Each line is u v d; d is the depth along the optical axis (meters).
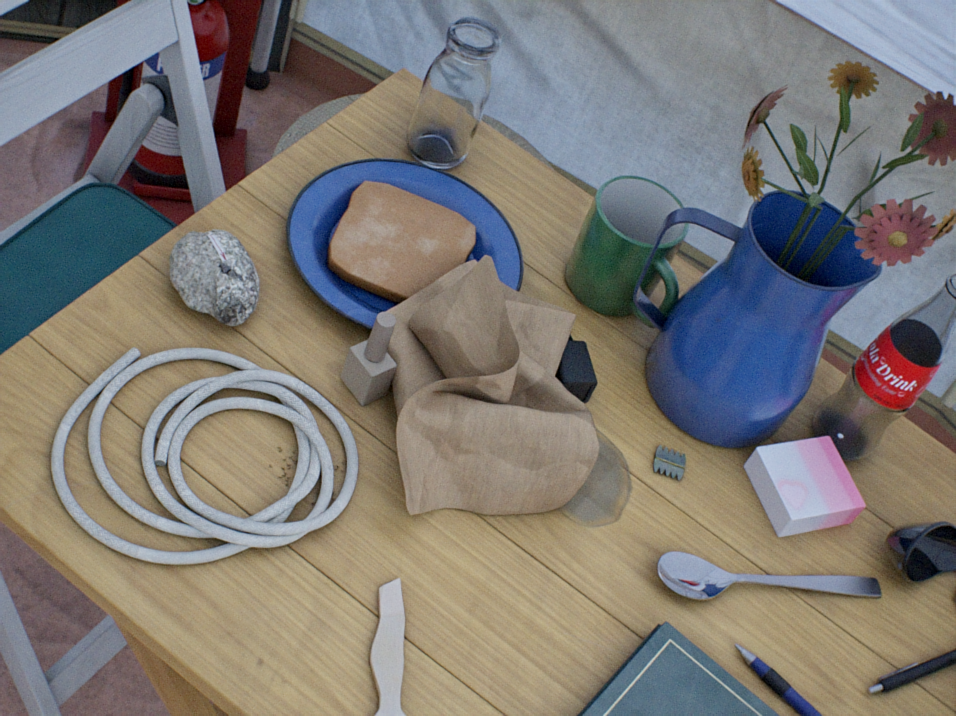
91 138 2.140
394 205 1.233
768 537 1.146
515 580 1.058
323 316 1.163
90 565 0.972
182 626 0.963
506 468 1.061
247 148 2.245
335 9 2.238
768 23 1.899
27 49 2.252
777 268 1.057
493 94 2.202
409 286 1.183
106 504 1.004
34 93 1.234
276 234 1.203
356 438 1.098
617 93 2.097
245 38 2.070
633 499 1.133
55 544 0.974
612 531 1.109
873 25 1.593
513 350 1.052
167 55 1.385
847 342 2.167
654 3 1.967
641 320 1.222
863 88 1.075
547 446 1.057
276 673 0.961
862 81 1.070
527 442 1.055
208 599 0.981
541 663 1.020
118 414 1.053
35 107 1.239
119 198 1.472
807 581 1.119
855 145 1.956
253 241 1.192
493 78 2.182
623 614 1.064
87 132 2.178
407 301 1.157
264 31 2.249
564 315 1.147
